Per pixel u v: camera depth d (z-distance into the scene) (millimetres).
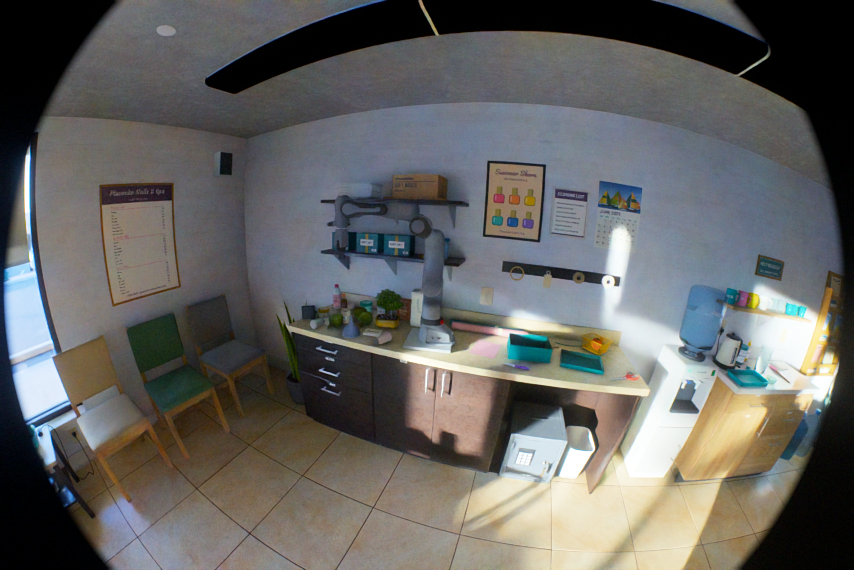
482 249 1798
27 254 617
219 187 2070
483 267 1823
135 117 1097
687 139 1172
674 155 1237
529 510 1329
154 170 1432
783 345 1098
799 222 892
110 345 1238
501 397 1407
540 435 1478
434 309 1551
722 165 1110
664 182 1307
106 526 606
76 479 708
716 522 826
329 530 1160
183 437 1531
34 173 569
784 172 878
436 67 1155
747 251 1154
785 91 340
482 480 1590
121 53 491
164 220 1610
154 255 1571
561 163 1511
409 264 1983
